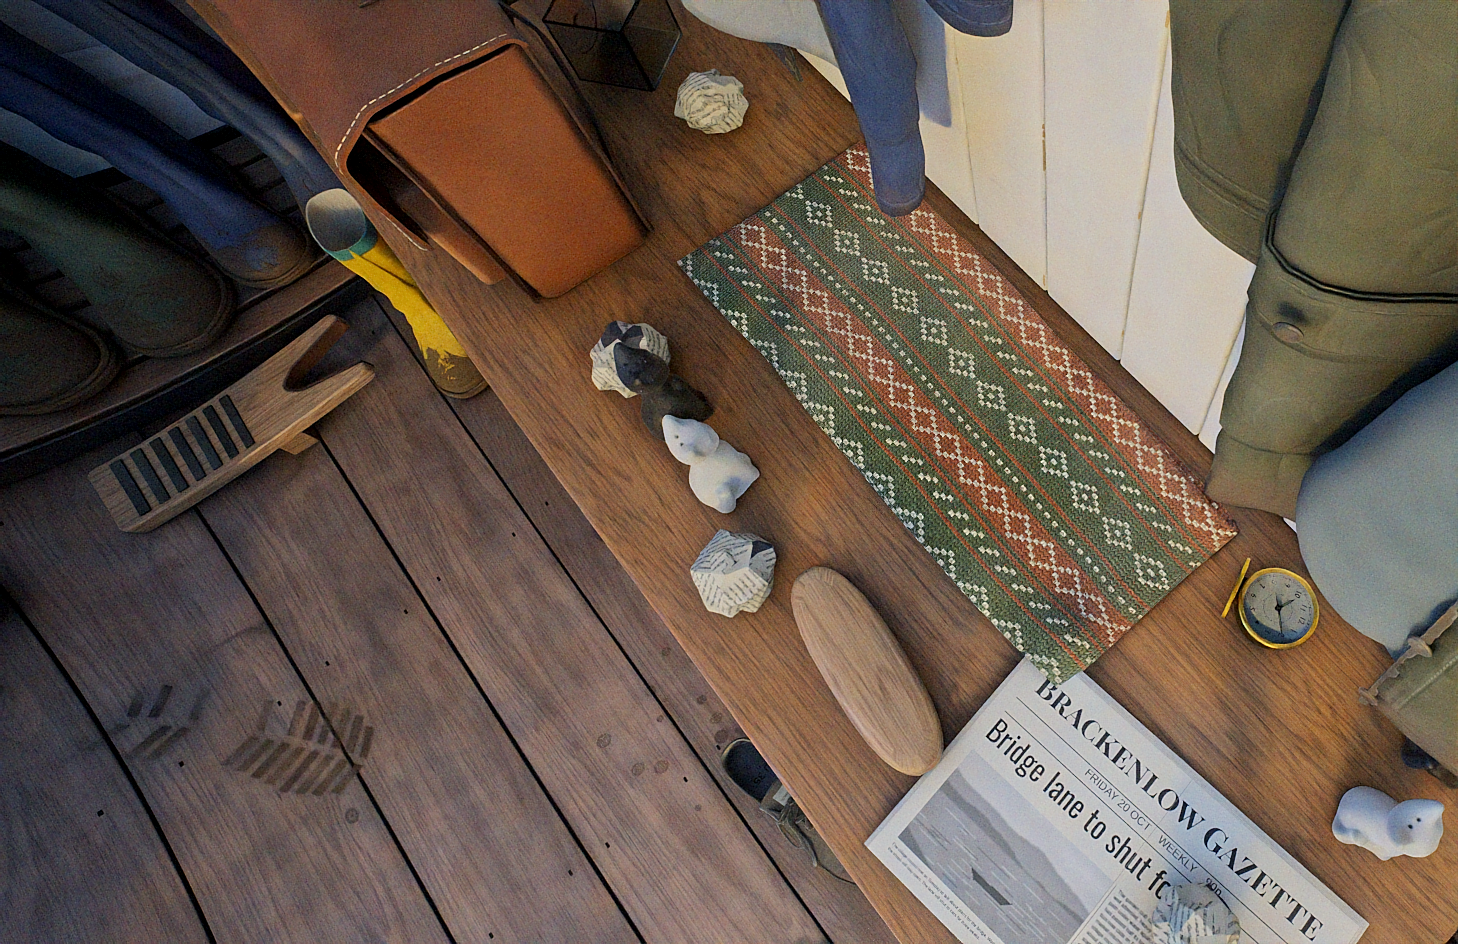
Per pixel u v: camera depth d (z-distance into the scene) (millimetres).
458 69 922
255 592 1197
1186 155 406
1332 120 269
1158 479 746
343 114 608
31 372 1213
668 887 1063
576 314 821
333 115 613
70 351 1237
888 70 558
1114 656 704
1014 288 815
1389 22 226
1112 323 747
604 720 1133
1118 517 736
